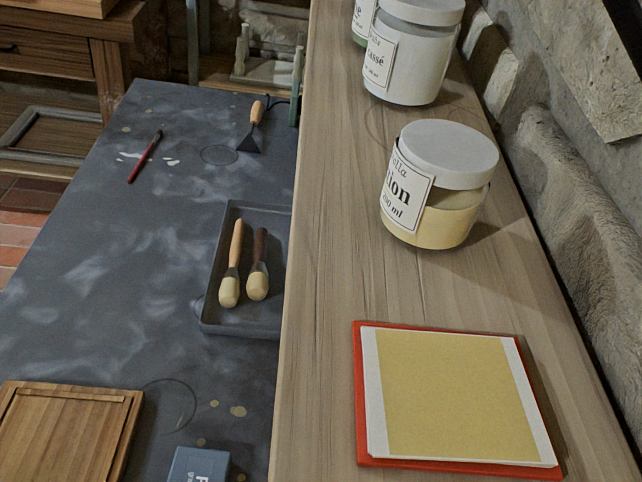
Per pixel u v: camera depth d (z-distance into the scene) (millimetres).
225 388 715
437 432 273
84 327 756
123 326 766
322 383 295
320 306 337
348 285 354
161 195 993
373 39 525
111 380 701
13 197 2235
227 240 924
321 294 345
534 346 337
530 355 331
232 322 795
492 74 603
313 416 280
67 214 921
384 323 334
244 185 1051
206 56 2282
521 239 417
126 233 906
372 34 526
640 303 314
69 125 2286
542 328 350
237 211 985
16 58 1679
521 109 513
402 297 353
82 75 1714
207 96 1292
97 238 888
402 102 542
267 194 1040
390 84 534
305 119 508
